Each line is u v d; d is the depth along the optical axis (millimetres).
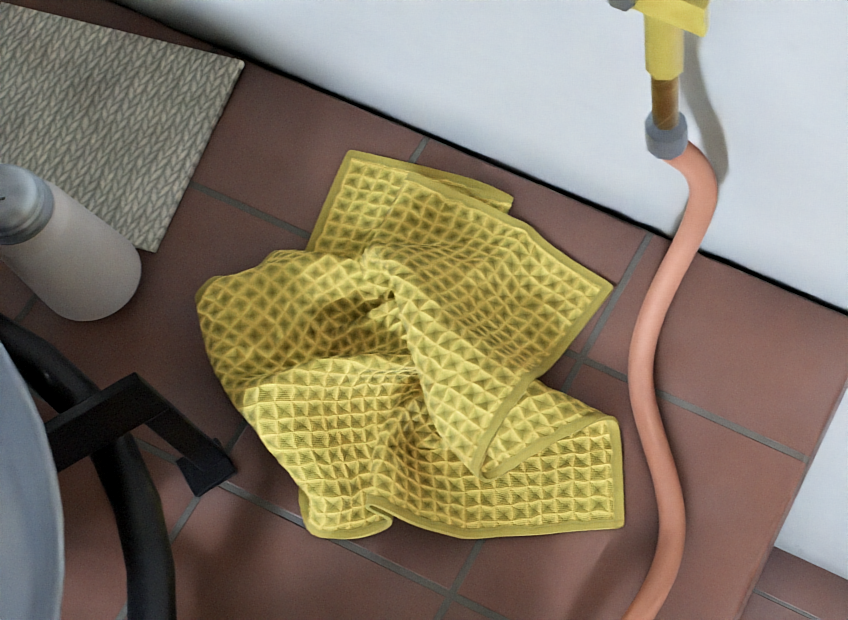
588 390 718
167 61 788
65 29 796
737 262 750
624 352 726
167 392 717
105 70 786
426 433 704
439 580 680
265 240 751
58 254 666
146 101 778
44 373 630
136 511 605
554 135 711
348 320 730
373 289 722
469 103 723
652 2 425
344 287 727
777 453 706
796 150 612
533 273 739
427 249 721
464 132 760
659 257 747
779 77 564
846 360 725
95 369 722
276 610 675
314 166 768
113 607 675
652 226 759
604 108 659
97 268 695
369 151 772
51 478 519
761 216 686
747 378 721
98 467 616
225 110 782
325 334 727
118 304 725
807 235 682
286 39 757
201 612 674
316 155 771
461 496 693
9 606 547
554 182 766
